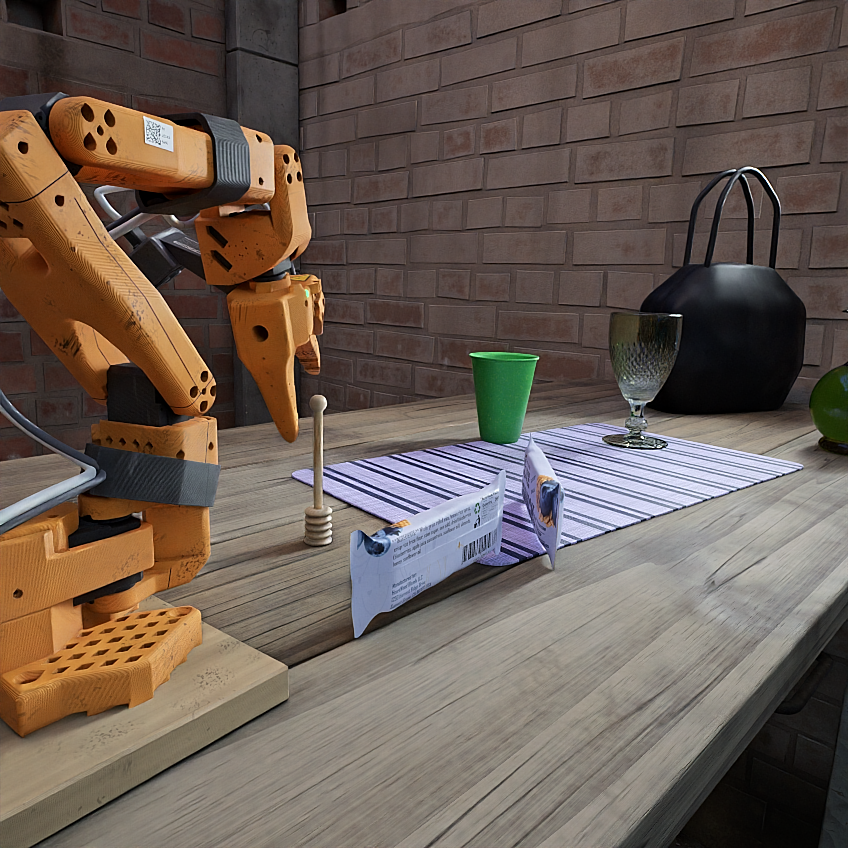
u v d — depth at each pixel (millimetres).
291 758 281
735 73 1294
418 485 661
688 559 504
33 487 630
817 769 1346
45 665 279
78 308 283
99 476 298
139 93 1869
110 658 285
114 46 1804
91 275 266
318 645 370
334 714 311
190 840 239
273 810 254
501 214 1691
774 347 1120
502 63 1635
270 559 483
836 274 1222
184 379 312
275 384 413
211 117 325
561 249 1589
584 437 898
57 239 255
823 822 1207
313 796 261
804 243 1251
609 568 483
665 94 1386
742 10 1272
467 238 1771
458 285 1810
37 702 263
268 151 360
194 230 2044
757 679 350
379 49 1897
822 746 1334
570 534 541
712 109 1327
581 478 702
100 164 264
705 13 1314
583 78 1502
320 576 457
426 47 1783
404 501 611
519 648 372
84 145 261
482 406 842
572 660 362
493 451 807
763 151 1274
